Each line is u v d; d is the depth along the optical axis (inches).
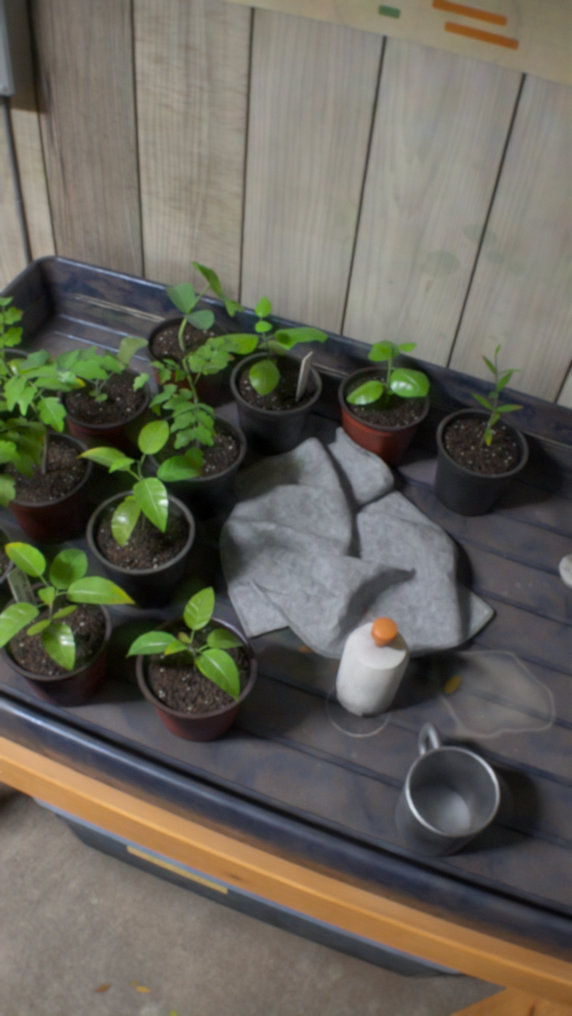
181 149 36.70
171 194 38.79
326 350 39.76
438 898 24.50
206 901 52.21
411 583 34.59
